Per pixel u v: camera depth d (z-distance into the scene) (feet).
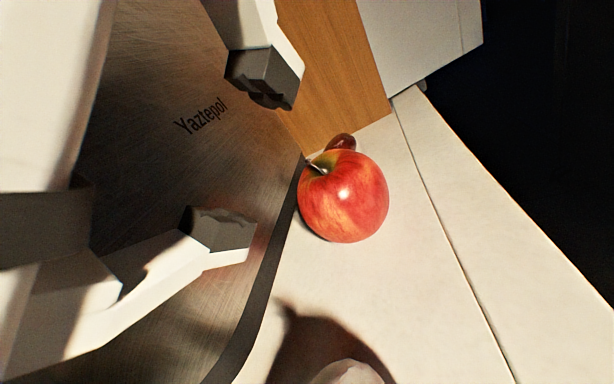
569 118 2.686
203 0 0.192
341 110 0.919
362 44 0.769
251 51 0.204
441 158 0.542
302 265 0.535
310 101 0.915
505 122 4.621
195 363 0.319
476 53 7.614
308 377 0.353
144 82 0.383
